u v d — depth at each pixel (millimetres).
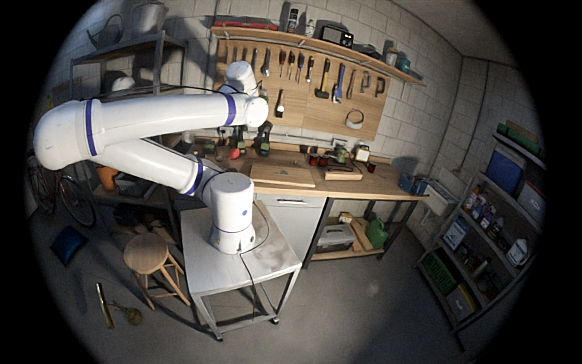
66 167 1252
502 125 744
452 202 1431
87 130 202
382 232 1647
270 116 1446
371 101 1464
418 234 2153
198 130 1450
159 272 1249
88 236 1197
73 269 808
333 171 1412
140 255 824
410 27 1095
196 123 426
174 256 1440
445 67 1310
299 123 1508
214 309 1125
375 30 1139
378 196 1222
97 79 944
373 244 1718
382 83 1379
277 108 1369
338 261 1745
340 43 1082
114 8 607
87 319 553
